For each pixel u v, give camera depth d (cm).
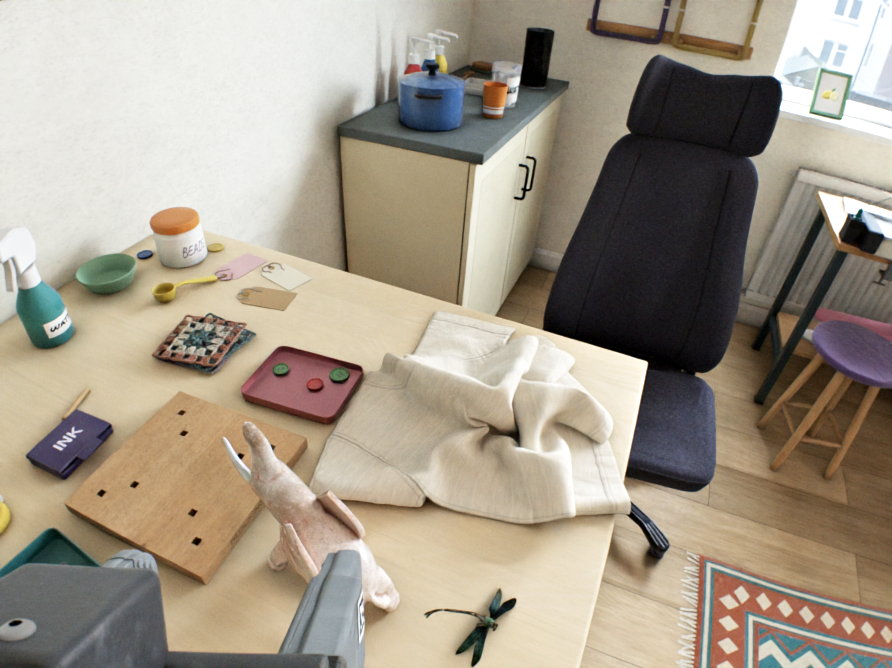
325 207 157.6
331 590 15.3
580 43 202.5
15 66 68.1
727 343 126.6
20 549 49.9
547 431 65.9
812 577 140.9
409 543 54.6
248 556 52.2
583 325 144.5
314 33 128.1
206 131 107.1
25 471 57.4
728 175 114.0
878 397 202.9
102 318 80.4
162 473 56.8
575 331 146.2
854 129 176.4
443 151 138.2
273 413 67.5
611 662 122.8
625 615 132.3
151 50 88.7
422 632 47.5
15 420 63.2
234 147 116.1
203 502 54.5
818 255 202.7
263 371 72.7
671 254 128.7
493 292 201.4
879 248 143.6
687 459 114.1
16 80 69.0
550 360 74.8
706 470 111.9
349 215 163.5
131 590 9.1
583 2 193.5
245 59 110.3
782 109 183.8
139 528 51.4
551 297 135.6
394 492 57.0
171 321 80.8
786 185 200.2
